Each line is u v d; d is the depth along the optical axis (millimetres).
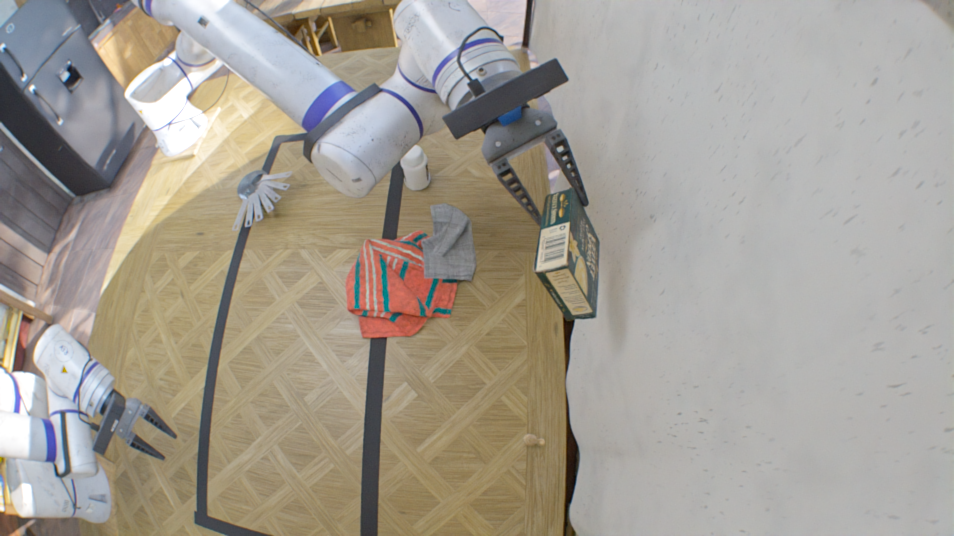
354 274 696
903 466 52
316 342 685
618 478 411
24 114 898
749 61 170
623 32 370
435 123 488
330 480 583
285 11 1150
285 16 1152
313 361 670
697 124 261
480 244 755
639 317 377
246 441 608
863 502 71
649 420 337
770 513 142
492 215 782
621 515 363
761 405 176
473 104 301
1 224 1105
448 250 737
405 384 651
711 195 243
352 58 1047
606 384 457
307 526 547
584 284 330
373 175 429
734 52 184
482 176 823
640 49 357
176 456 586
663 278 327
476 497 570
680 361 284
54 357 342
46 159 1350
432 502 568
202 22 332
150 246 793
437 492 575
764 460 167
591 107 521
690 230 277
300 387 651
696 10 210
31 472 302
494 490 574
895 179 67
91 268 1598
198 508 544
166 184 879
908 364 64
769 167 167
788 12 111
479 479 583
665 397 308
